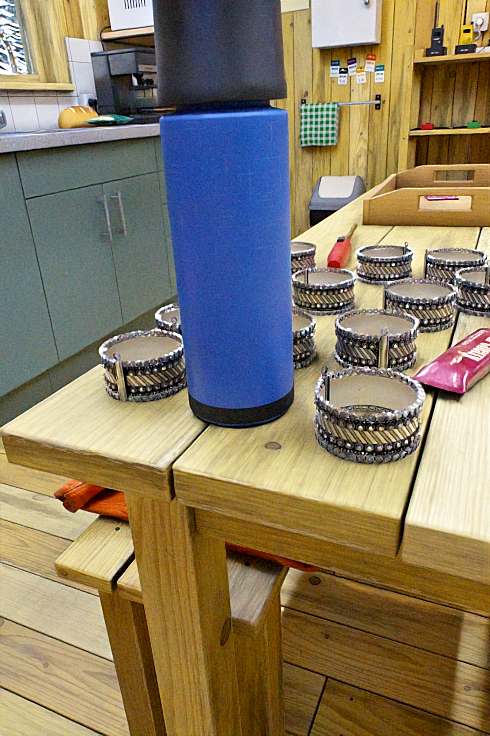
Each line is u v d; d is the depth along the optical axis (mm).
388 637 1080
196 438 371
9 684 1030
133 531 472
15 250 1759
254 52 286
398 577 389
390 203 946
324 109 3330
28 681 1034
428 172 1241
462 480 310
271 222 324
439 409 382
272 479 320
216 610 518
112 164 2138
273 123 305
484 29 2894
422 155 3293
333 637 1086
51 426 389
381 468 324
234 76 286
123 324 2336
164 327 476
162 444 360
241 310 338
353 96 3315
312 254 696
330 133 3378
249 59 286
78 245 2021
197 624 489
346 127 3401
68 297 2007
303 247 733
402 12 3046
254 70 289
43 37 2547
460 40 2765
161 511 447
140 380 408
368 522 295
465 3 2707
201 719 549
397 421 321
